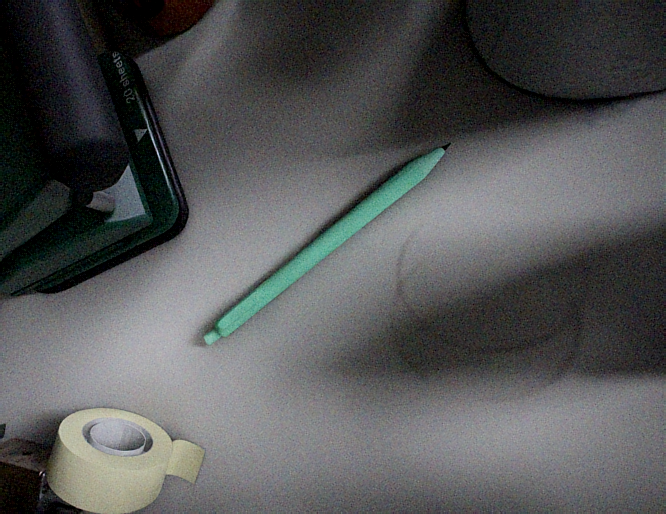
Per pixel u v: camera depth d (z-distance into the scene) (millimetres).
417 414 184
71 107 136
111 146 139
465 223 182
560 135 173
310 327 202
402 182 181
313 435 199
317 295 201
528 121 177
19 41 142
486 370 176
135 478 182
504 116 179
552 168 173
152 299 233
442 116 187
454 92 186
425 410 183
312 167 206
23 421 260
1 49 159
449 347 181
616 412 163
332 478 195
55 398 253
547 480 168
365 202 187
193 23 230
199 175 227
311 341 201
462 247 181
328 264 200
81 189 148
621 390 163
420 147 189
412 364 185
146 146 224
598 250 167
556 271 170
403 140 192
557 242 171
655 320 161
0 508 224
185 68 234
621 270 164
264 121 216
